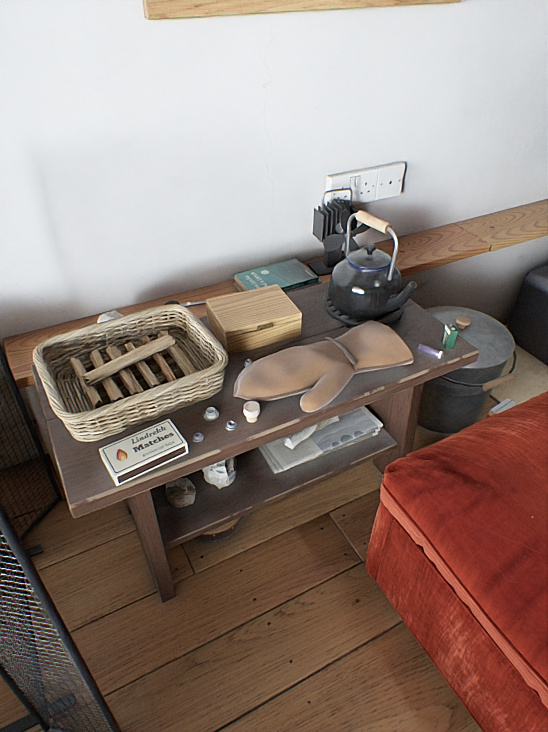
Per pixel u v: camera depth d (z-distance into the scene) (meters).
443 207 1.609
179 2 0.961
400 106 1.335
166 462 0.854
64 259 1.149
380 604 1.097
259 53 1.100
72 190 1.077
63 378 1.014
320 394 0.914
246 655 1.018
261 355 1.073
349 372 0.967
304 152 1.280
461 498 0.805
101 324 1.031
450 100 1.397
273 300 1.121
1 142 0.972
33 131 0.986
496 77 1.426
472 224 1.657
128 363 0.970
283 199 1.326
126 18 0.956
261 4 1.027
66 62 0.951
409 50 1.259
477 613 0.782
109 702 0.955
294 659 1.013
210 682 0.981
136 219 1.175
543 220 1.683
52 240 1.114
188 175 1.175
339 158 1.336
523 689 0.751
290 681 0.984
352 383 1.008
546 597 0.689
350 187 1.367
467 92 1.409
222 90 1.107
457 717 0.940
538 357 1.710
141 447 0.849
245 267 1.387
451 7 1.247
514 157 1.632
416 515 0.855
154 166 1.128
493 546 0.751
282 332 1.095
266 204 1.310
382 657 1.017
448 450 0.882
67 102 0.986
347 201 1.388
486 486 0.798
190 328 1.075
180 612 1.082
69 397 0.962
